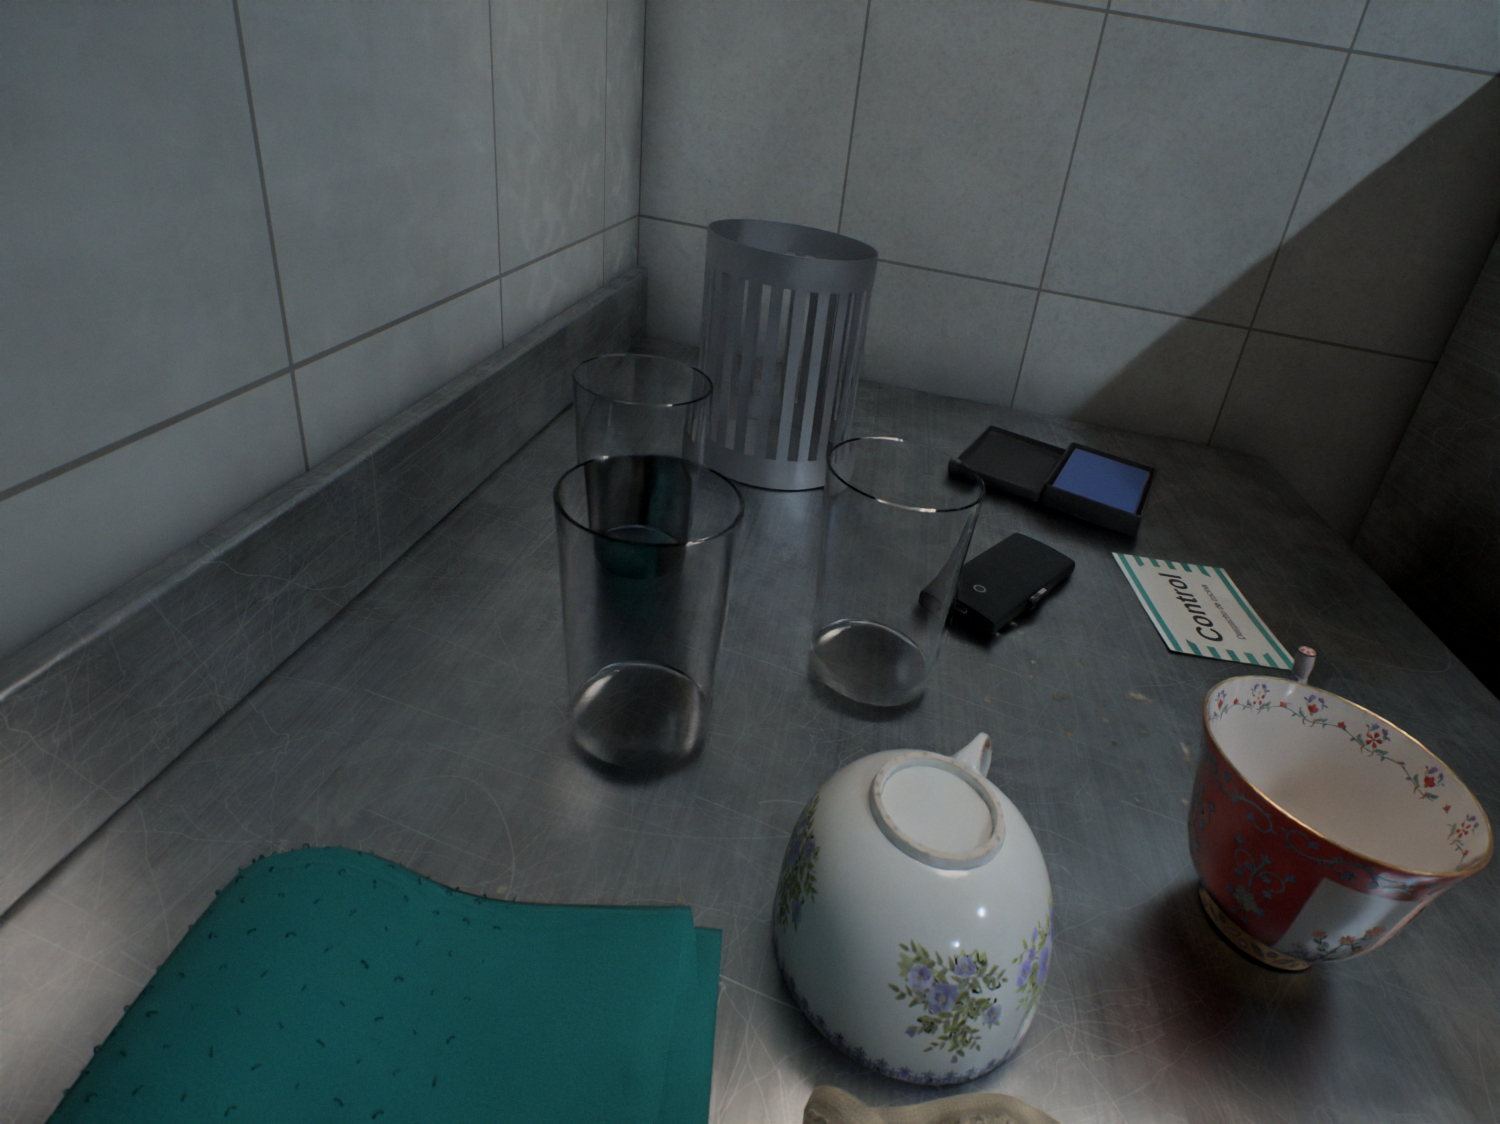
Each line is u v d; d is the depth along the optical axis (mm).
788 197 757
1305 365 754
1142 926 298
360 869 243
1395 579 714
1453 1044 276
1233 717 314
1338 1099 253
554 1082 213
